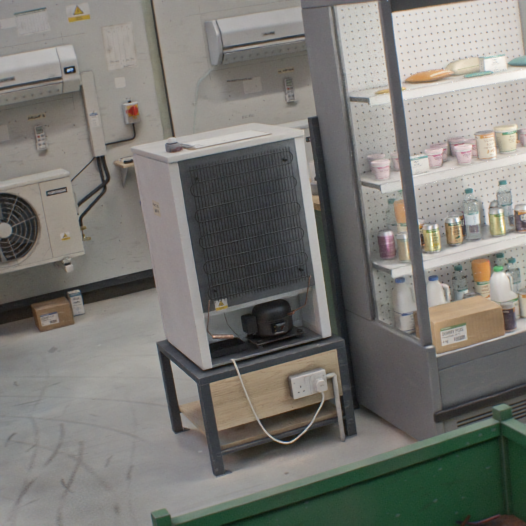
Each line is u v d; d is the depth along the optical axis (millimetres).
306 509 2693
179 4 7096
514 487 2874
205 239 4175
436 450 2783
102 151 7018
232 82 7318
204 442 4689
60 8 6823
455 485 2843
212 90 7277
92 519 4103
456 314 4273
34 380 5863
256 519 2647
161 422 4993
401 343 4233
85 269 7174
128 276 7307
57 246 6700
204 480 4309
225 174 4159
